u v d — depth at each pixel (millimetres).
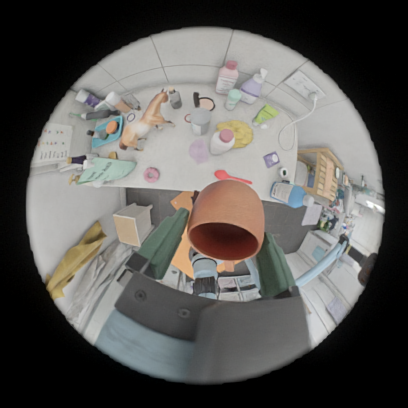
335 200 699
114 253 778
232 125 268
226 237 151
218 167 340
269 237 94
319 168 401
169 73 153
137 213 938
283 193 292
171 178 344
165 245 61
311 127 265
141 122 177
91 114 136
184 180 348
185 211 101
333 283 524
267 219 1387
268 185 366
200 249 120
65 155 123
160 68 119
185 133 297
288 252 1705
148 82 177
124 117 244
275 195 336
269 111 191
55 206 200
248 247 112
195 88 231
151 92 219
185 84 220
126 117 246
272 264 67
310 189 501
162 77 168
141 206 1136
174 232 74
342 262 528
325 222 1360
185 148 314
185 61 105
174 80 197
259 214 85
